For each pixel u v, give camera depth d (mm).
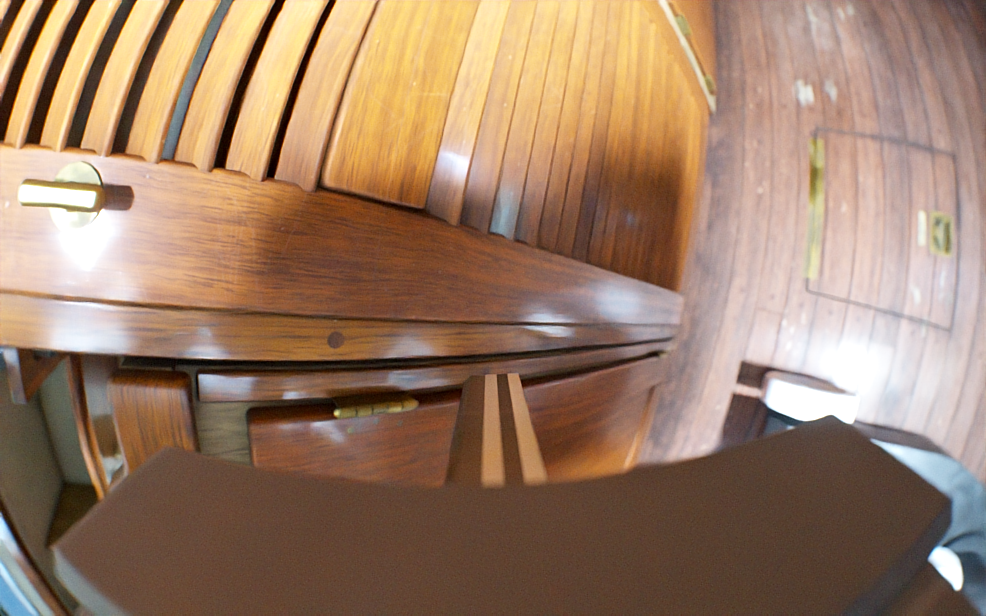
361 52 134
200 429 125
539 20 211
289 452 149
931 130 253
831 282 477
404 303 184
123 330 90
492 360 264
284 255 134
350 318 166
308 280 144
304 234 138
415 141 166
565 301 294
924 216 303
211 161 101
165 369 108
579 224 297
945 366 257
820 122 469
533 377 314
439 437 223
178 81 79
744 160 616
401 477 206
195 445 111
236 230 116
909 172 320
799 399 388
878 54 311
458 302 211
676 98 415
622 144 323
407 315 187
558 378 322
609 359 414
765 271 587
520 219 245
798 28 456
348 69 130
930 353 291
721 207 661
